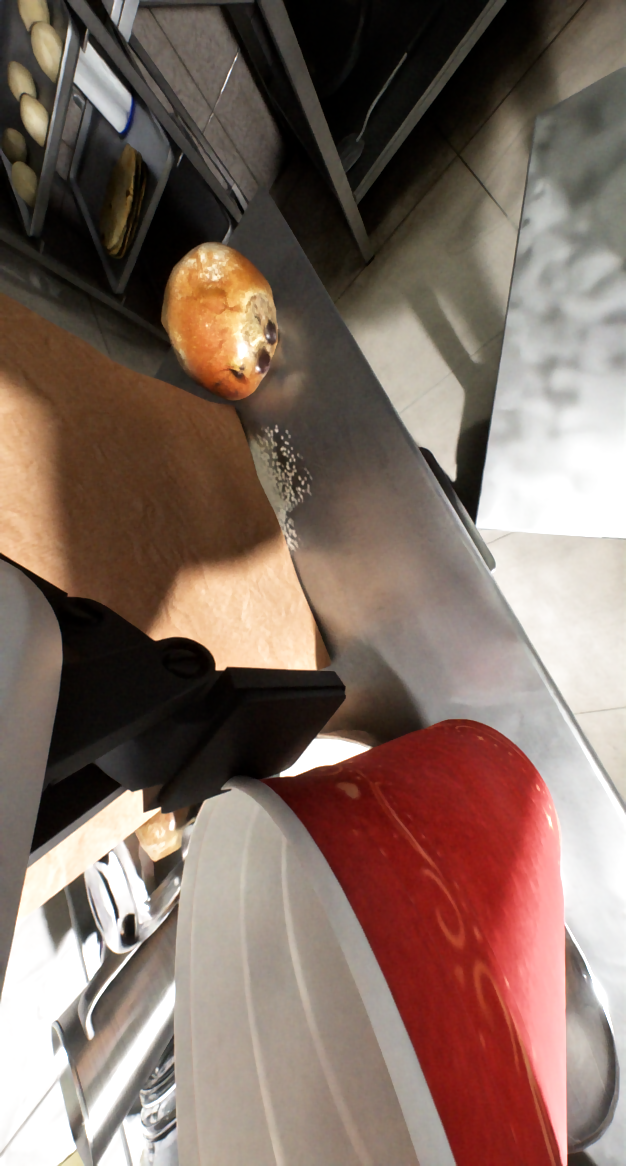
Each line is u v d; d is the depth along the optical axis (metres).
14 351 0.117
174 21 0.818
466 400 0.898
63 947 0.366
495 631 0.155
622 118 0.213
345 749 0.196
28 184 0.650
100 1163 0.322
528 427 0.259
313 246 1.140
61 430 0.121
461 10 0.651
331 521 0.206
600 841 0.139
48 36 0.523
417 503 0.172
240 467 0.225
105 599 0.107
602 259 0.225
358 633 0.202
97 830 0.085
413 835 0.050
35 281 0.823
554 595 0.821
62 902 0.381
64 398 0.127
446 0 0.657
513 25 0.764
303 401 0.210
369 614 0.196
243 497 0.211
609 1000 0.142
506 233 0.809
